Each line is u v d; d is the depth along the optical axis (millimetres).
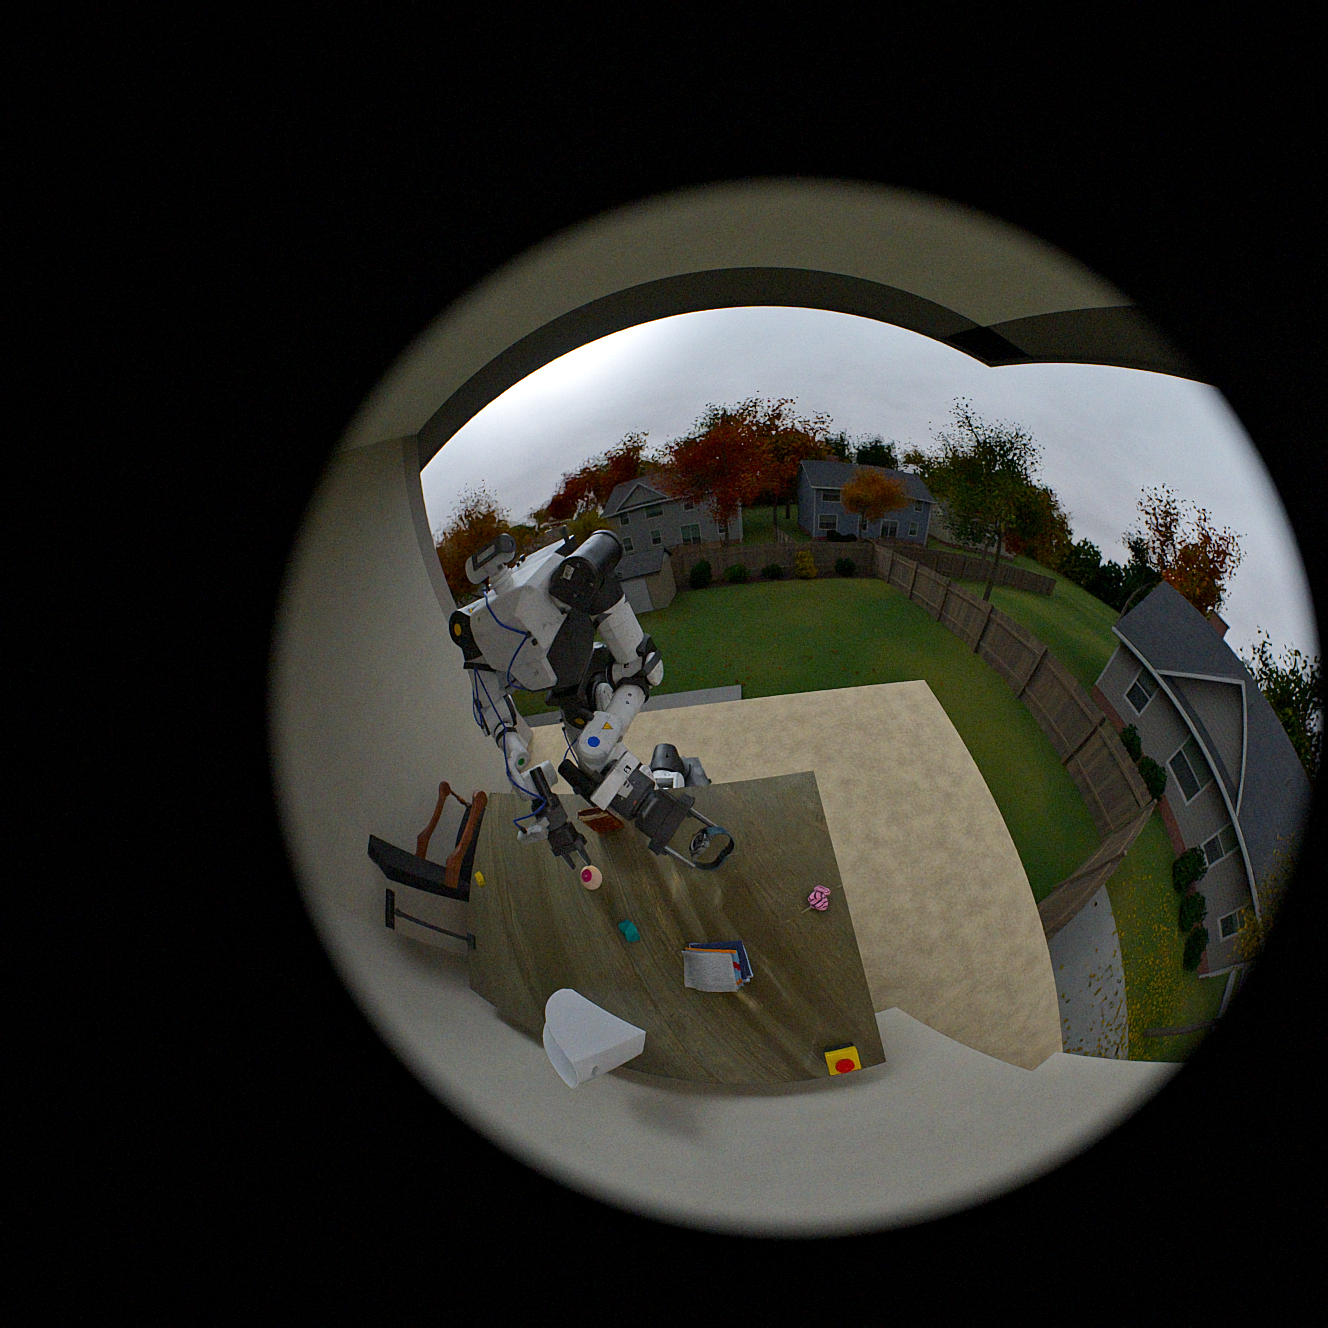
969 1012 588
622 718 500
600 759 393
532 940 362
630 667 570
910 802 1485
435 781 625
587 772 394
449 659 822
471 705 1056
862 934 1006
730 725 1888
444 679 783
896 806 1474
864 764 1674
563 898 496
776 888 601
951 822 1376
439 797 590
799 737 1820
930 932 968
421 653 551
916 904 1083
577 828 659
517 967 268
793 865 644
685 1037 292
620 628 501
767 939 509
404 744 402
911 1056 290
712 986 399
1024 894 988
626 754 344
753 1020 354
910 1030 453
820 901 563
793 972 450
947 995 700
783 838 695
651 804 416
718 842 681
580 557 343
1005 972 695
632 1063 184
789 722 1907
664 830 404
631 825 693
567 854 521
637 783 411
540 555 411
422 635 540
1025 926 851
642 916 516
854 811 1465
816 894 577
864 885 1179
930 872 1192
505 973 225
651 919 515
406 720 433
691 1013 349
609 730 432
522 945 334
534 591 338
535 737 1754
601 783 316
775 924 537
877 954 926
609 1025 235
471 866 562
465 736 972
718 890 591
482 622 308
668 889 579
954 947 885
